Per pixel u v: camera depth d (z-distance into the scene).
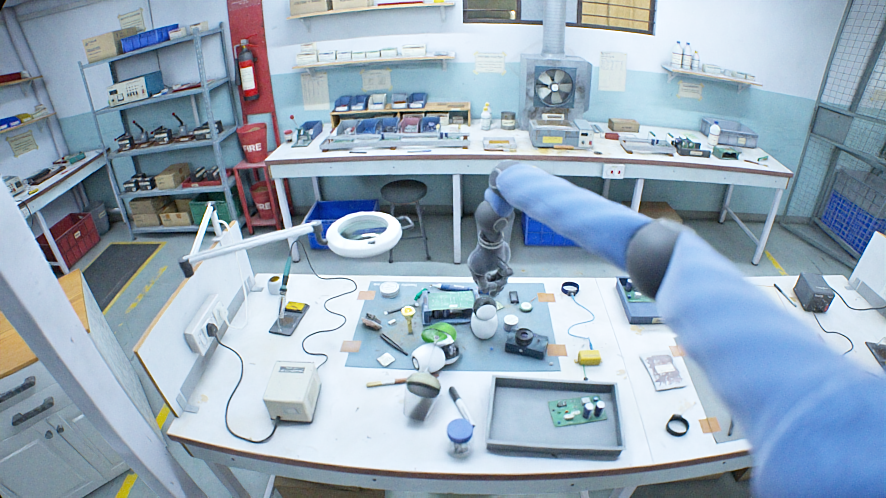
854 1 2.296
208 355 1.187
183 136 3.035
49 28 2.679
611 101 2.998
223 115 3.187
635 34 2.700
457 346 1.171
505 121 2.875
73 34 2.717
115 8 2.619
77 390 0.724
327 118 3.194
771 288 1.387
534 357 1.199
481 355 1.213
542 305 1.385
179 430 0.967
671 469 0.919
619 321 1.307
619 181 3.348
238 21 2.748
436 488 0.977
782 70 2.662
